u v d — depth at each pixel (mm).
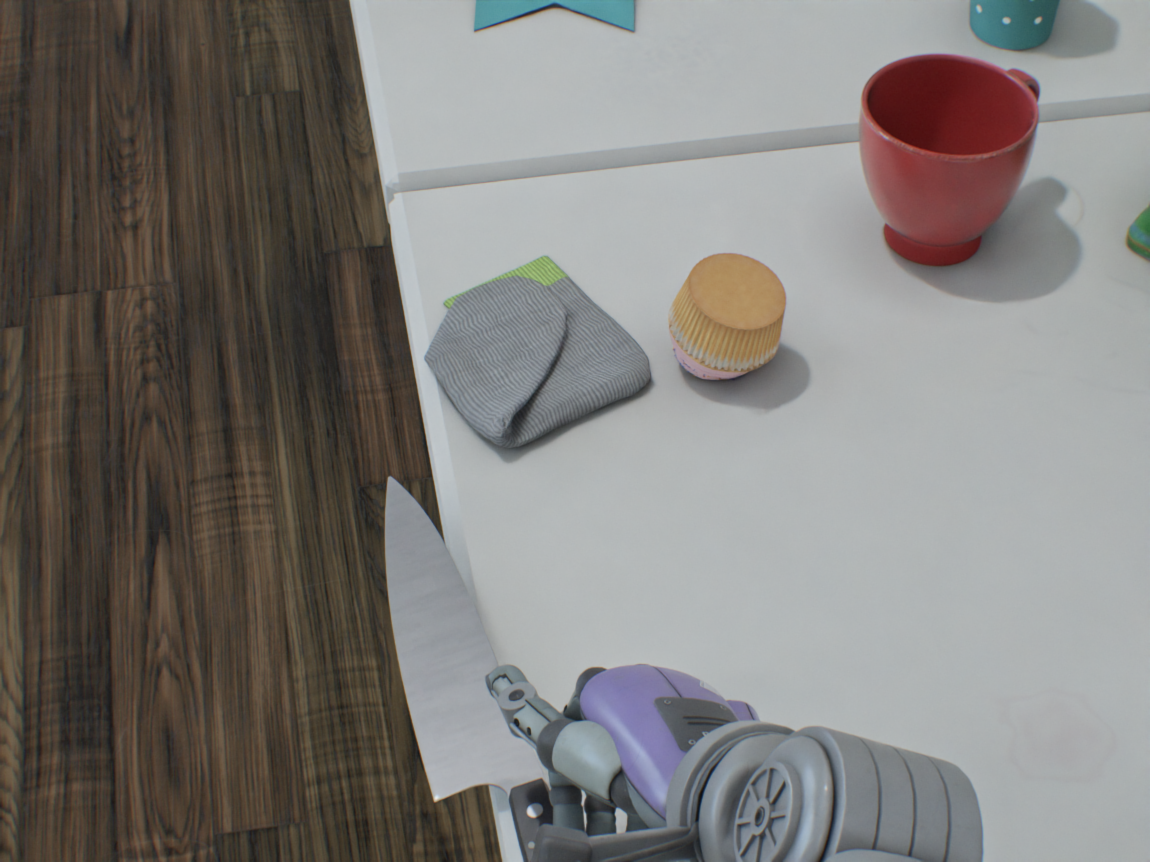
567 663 1015
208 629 1995
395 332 2290
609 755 822
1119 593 1044
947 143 1241
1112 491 1094
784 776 686
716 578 1053
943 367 1161
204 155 2516
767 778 696
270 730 1910
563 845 708
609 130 1315
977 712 992
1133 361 1164
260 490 2124
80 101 2597
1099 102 1340
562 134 1313
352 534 2081
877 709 994
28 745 1898
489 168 1293
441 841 1825
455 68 1364
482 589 1049
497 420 1102
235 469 2145
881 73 1198
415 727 980
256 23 2714
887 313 1193
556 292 1201
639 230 1246
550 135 1312
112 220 2430
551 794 891
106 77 2633
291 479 2135
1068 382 1152
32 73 2641
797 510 1086
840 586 1049
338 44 2678
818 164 1290
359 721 1918
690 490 1096
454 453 1116
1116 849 936
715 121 1322
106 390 2228
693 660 1016
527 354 1159
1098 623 1030
